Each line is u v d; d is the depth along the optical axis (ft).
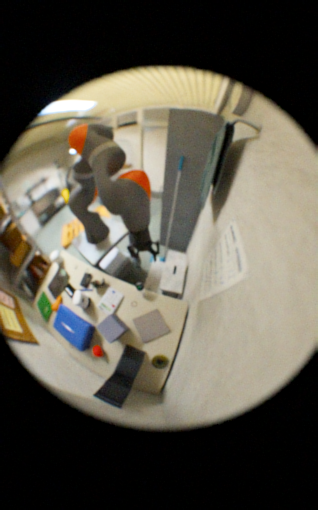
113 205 0.773
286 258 0.260
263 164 0.377
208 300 1.059
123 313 1.468
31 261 1.681
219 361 0.367
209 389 0.199
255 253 0.524
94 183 1.483
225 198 1.260
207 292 1.159
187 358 0.785
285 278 0.241
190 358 0.729
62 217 7.072
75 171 0.946
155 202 8.662
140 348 1.121
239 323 0.437
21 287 0.878
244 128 0.412
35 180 3.423
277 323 0.184
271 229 0.393
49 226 6.202
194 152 2.004
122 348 1.073
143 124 3.808
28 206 3.855
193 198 3.180
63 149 4.526
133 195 0.797
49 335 0.681
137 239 1.164
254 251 0.539
